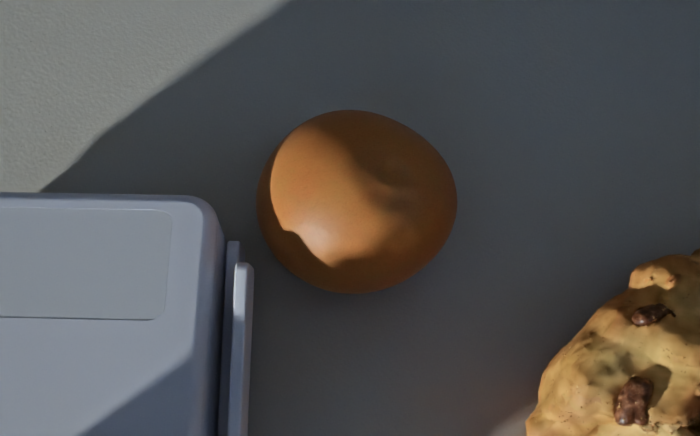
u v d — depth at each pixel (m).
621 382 0.344
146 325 0.343
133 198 0.356
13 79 0.415
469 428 0.377
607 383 0.343
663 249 0.393
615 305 0.355
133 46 0.418
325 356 0.385
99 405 0.336
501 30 0.416
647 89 0.409
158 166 0.405
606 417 0.346
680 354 0.343
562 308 0.388
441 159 0.365
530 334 0.386
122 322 0.343
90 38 0.419
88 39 0.419
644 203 0.397
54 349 0.341
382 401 0.381
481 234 0.396
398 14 0.419
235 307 0.346
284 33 0.418
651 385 0.343
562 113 0.407
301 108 0.410
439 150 0.404
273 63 0.415
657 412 0.342
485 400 0.380
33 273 0.349
